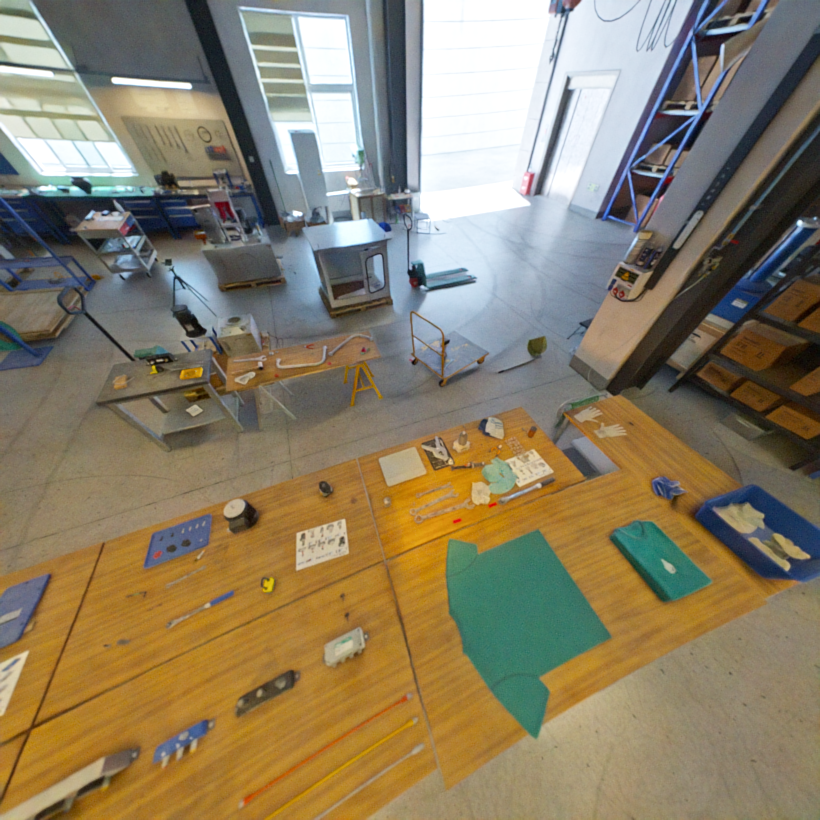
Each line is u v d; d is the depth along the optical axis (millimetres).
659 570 1688
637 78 6929
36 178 6854
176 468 3176
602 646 1519
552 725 1948
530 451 2264
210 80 6658
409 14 7022
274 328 4973
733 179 2421
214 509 1991
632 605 1630
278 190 8093
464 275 6299
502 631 1542
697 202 2619
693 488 2126
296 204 8409
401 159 8441
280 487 2083
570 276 6134
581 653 1498
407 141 8121
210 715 1390
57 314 4903
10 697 1475
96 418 3659
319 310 5373
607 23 7275
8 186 6779
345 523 1905
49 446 3402
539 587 1667
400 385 4005
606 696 2034
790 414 3043
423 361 4043
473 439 2343
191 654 1520
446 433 2386
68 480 3121
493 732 1337
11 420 3656
